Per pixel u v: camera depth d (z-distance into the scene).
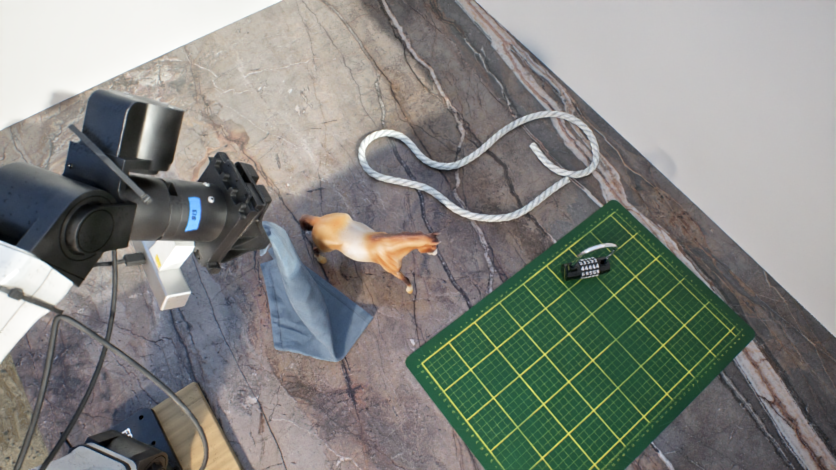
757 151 0.726
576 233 0.846
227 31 1.032
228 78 0.977
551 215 0.863
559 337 0.769
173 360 0.742
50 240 0.332
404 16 1.061
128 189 0.415
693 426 0.719
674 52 0.753
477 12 1.072
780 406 0.733
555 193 0.882
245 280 0.799
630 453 0.699
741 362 0.761
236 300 0.785
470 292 0.800
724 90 0.718
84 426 0.700
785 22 0.603
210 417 0.698
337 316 0.775
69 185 0.350
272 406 0.718
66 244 0.349
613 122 0.938
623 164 0.912
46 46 0.855
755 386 0.745
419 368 0.744
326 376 0.738
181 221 0.453
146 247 0.520
